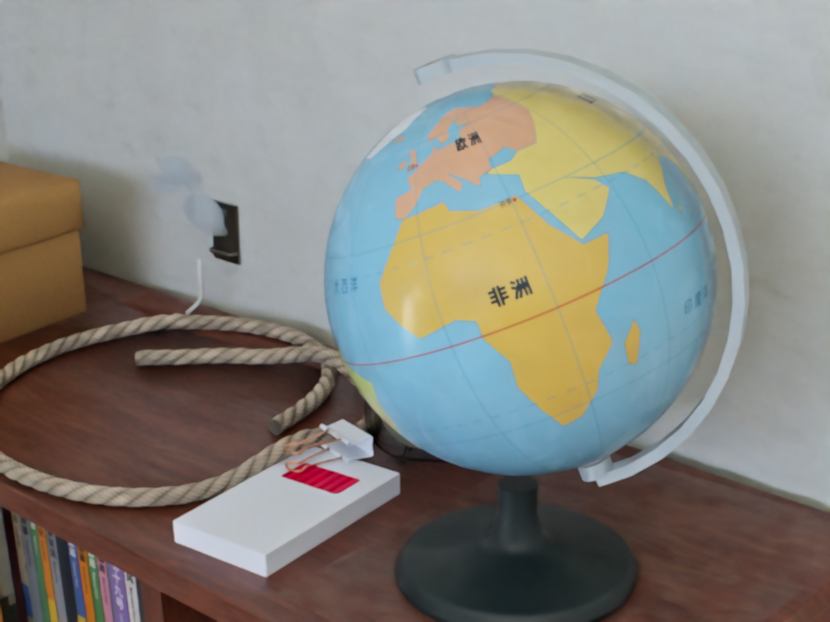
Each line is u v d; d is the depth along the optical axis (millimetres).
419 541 856
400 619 808
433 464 976
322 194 1138
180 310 1231
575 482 955
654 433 1014
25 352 1150
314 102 1110
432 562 832
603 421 722
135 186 1283
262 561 843
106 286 1286
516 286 678
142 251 1307
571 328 685
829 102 847
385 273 699
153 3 1189
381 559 866
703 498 936
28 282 1173
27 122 1358
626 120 728
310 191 1146
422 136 711
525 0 957
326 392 1059
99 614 1261
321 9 1073
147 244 1299
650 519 911
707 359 965
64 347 1140
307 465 937
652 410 740
